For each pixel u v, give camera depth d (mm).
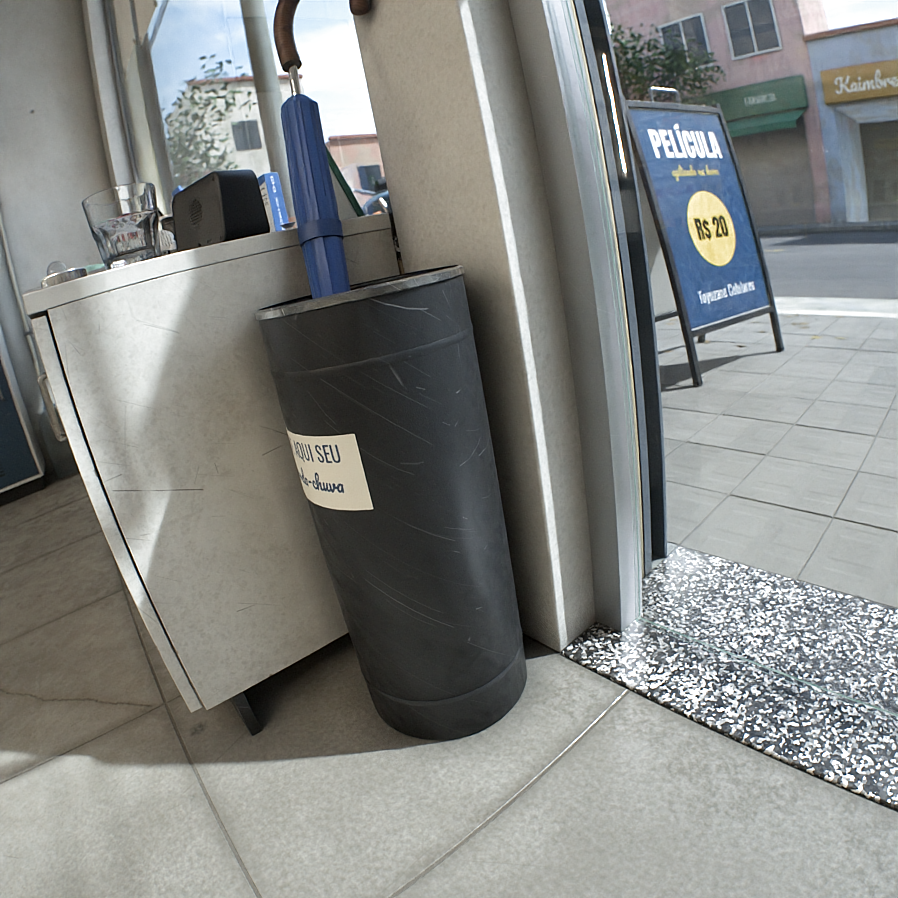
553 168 524
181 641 557
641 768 483
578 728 553
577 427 625
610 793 465
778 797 402
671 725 523
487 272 551
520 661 612
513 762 529
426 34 486
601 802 458
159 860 452
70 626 933
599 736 535
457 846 445
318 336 436
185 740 625
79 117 1984
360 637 563
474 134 493
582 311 565
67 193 2029
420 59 506
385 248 647
